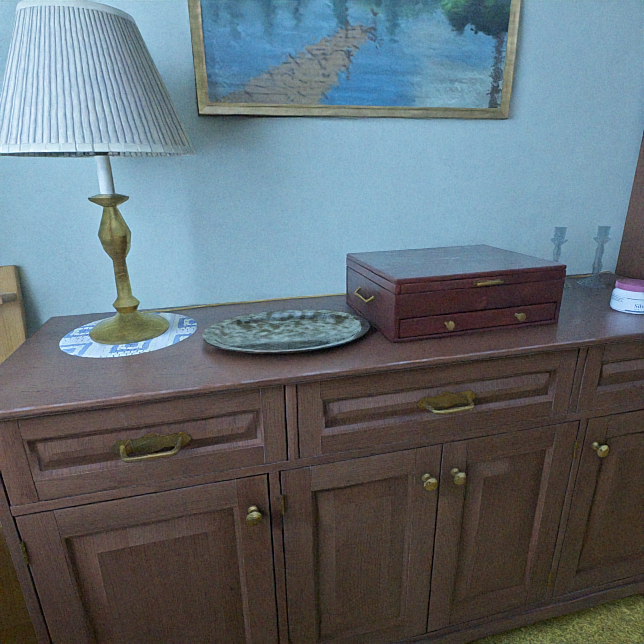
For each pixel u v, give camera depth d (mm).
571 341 837
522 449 920
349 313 1015
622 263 1398
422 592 981
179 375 719
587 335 864
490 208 1271
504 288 870
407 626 1004
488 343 832
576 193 1325
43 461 684
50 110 648
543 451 948
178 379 705
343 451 810
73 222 1020
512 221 1301
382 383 784
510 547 1008
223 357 785
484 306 870
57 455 680
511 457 930
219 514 794
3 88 684
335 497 844
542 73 1185
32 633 1080
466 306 858
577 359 882
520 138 1227
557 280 901
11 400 647
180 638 853
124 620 807
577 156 1288
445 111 1137
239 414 743
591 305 1049
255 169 1082
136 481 726
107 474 709
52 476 689
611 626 1168
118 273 861
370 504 866
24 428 654
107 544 753
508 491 950
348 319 937
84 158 986
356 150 1127
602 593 1142
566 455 958
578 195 1329
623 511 1070
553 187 1300
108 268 1069
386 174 1165
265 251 1150
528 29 1139
